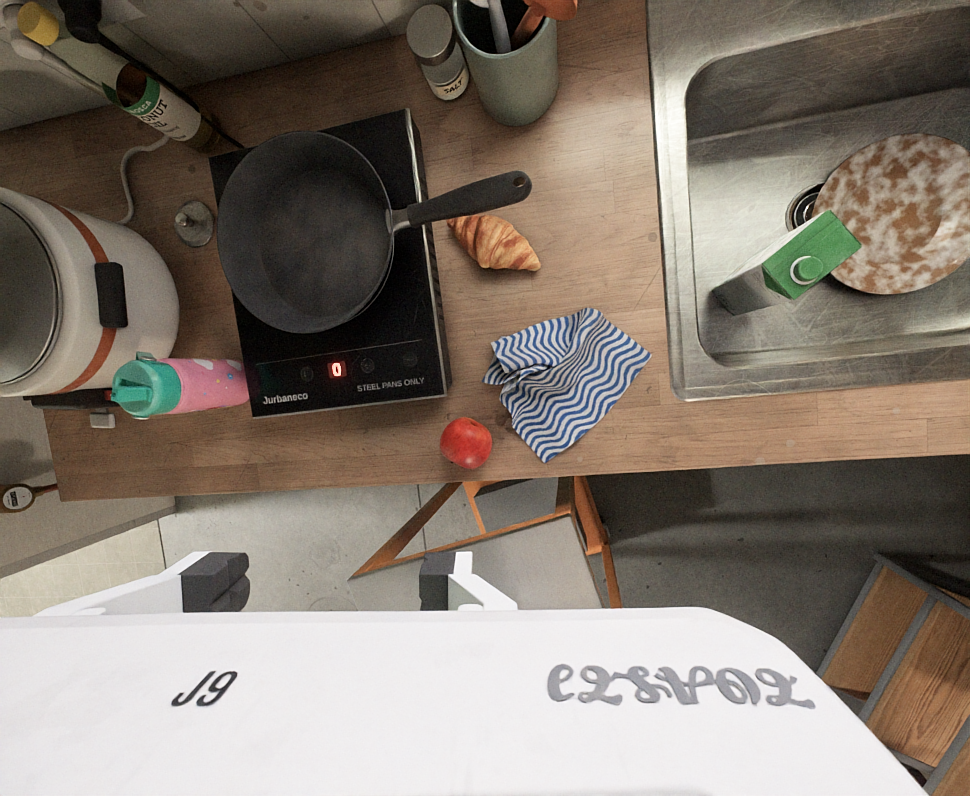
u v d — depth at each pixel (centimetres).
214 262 65.4
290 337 58.2
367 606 67.9
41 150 68.6
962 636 112.1
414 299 54.7
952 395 50.7
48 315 50.3
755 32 50.3
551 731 5.6
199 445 69.2
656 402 56.5
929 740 116.0
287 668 6.7
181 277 66.7
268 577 176.6
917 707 115.6
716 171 67.7
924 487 132.6
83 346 53.0
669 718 5.9
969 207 61.4
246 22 53.3
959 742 97.3
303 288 56.6
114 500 157.6
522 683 6.4
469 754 5.3
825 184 63.8
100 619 8.0
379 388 56.7
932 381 50.9
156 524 182.9
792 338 68.2
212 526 178.8
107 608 10.0
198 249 65.7
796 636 143.4
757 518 141.8
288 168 54.0
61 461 74.2
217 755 5.2
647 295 55.4
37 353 51.2
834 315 66.9
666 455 56.9
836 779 5.0
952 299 64.1
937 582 132.4
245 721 5.7
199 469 69.6
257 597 178.5
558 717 5.8
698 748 5.4
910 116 62.8
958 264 62.0
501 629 7.7
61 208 54.4
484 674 6.6
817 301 67.1
